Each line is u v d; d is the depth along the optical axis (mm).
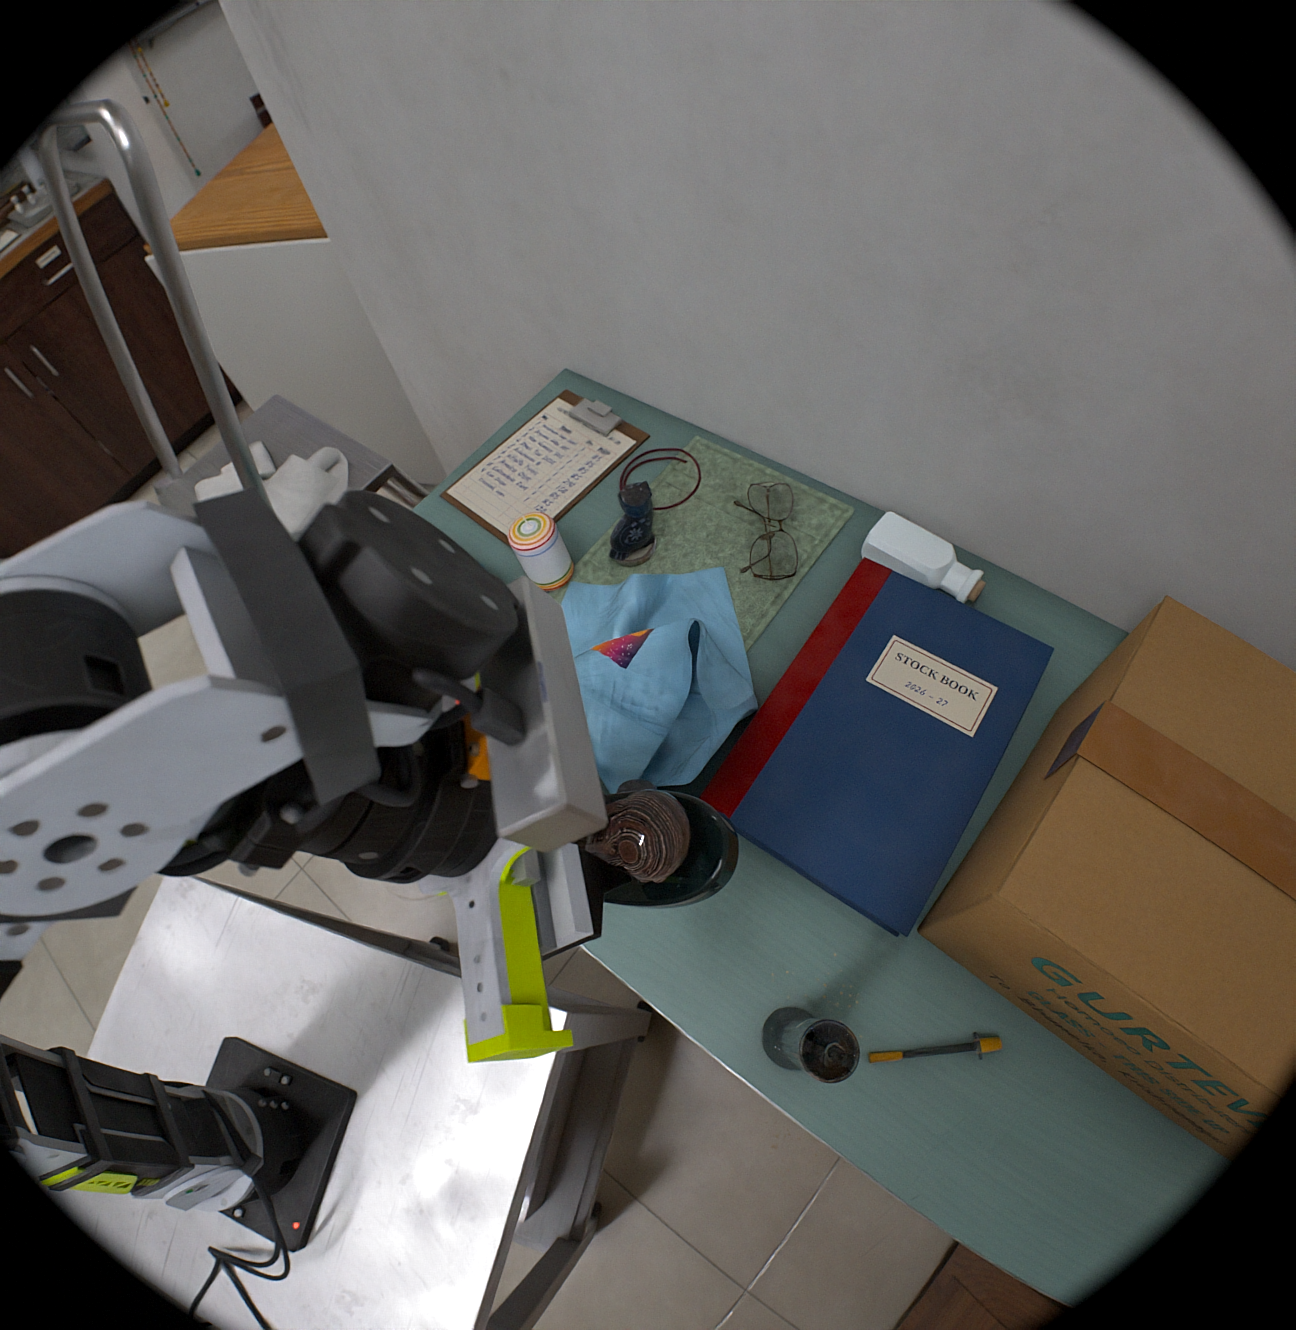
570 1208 948
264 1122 502
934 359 597
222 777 157
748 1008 564
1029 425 583
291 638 154
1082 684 592
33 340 1651
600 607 759
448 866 249
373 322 1271
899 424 681
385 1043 582
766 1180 1105
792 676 677
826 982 565
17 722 134
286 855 192
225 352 1680
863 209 530
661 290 749
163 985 629
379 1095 562
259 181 1487
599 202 702
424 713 193
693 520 811
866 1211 1058
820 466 805
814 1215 1067
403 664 180
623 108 591
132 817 147
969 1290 818
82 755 127
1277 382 410
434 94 713
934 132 446
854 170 508
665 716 692
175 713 135
